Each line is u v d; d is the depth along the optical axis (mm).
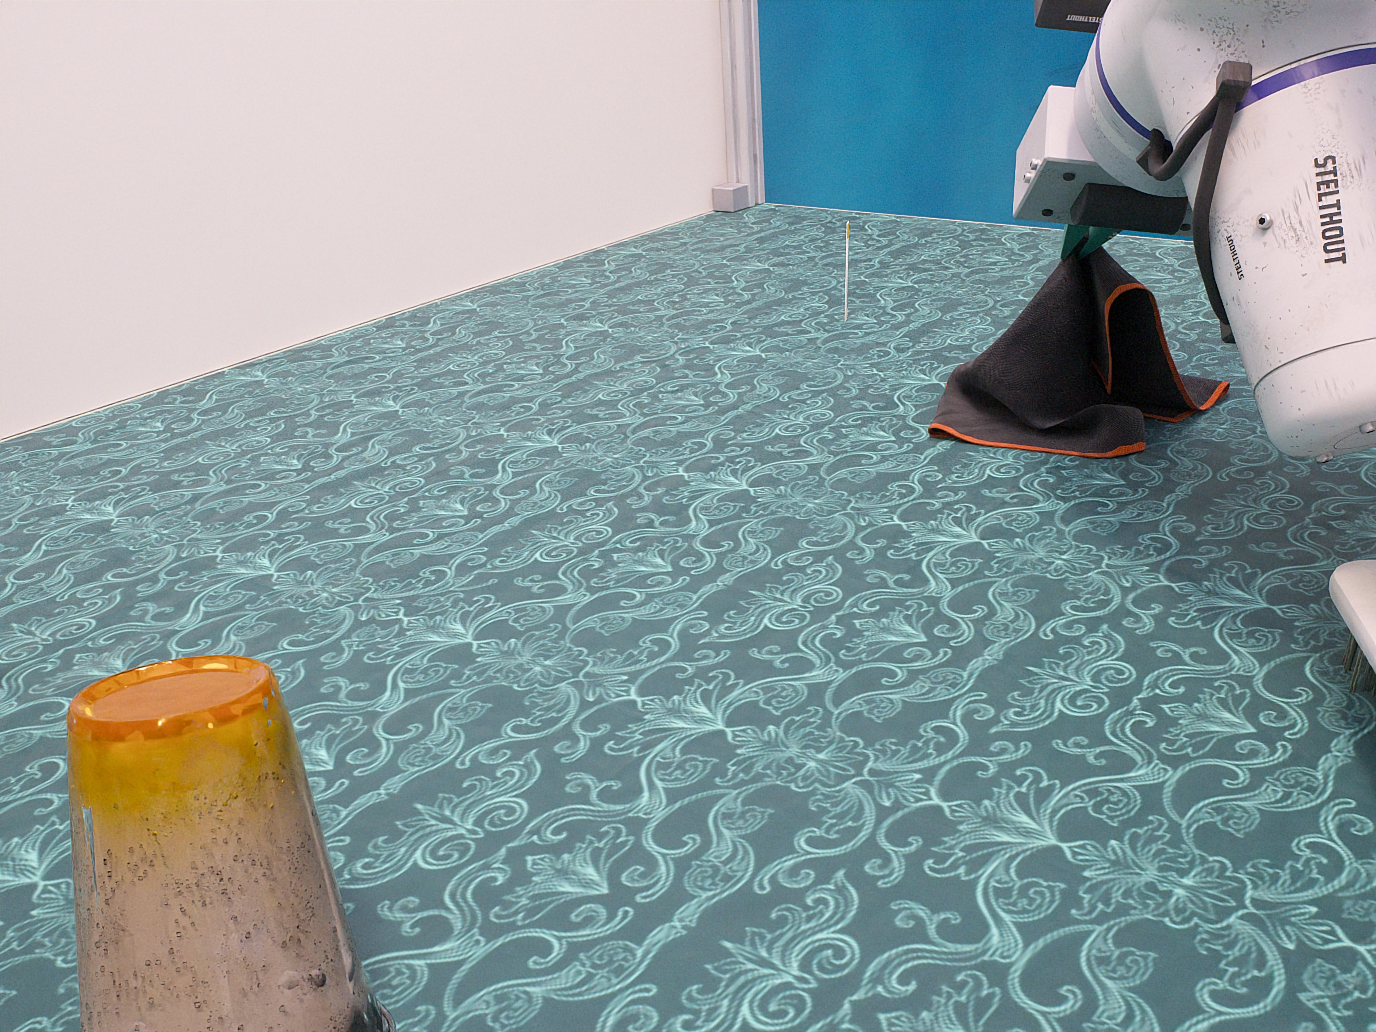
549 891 549
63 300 1085
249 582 817
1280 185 593
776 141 2051
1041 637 706
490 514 887
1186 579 754
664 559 813
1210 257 635
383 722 669
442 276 1369
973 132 2467
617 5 1481
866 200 2256
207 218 1165
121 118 1093
